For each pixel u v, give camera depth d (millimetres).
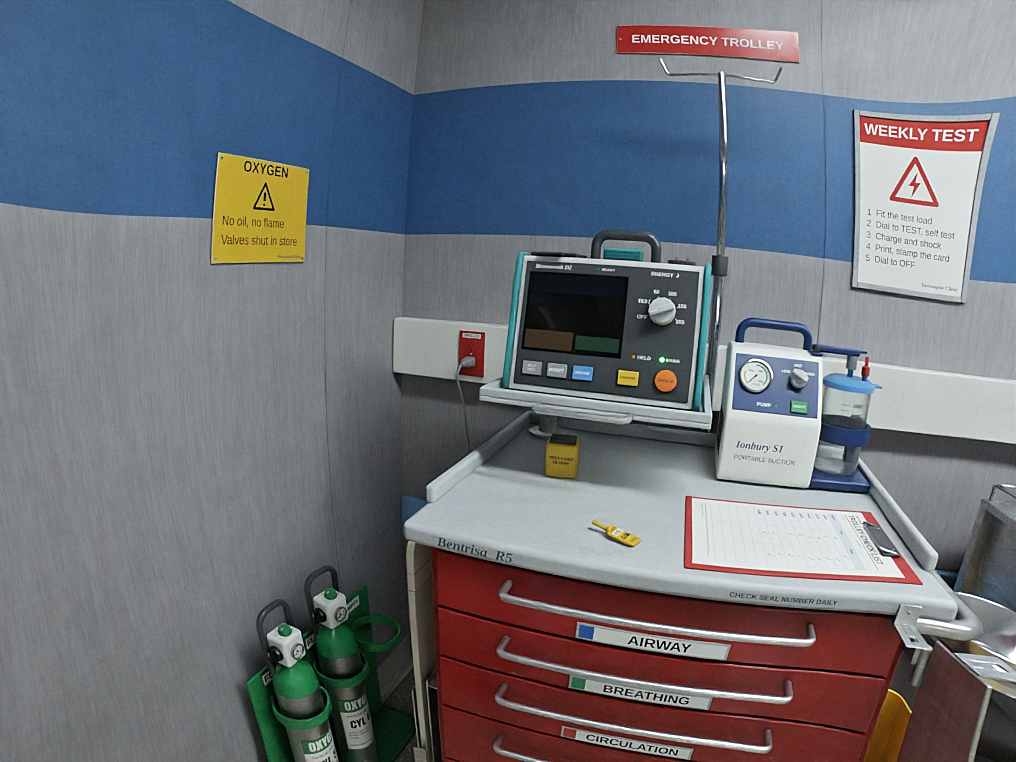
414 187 1393
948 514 1051
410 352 1422
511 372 887
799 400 830
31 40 490
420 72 1330
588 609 646
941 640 739
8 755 547
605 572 616
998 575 864
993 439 952
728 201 1139
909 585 514
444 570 708
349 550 1315
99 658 617
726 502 788
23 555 526
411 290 1447
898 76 936
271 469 1020
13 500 512
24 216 495
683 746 635
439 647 741
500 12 1225
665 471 933
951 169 929
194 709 780
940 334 1004
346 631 1047
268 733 902
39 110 497
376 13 1100
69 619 578
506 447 1034
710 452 1042
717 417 1232
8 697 534
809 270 1101
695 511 758
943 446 1037
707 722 616
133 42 577
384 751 1204
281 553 1055
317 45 941
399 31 1212
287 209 972
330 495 1225
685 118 1134
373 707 1340
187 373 790
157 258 696
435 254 1405
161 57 617
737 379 873
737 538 669
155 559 722
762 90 1056
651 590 601
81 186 548
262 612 853
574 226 1271
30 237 503
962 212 937
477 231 1356
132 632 667
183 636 769
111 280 618
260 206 898
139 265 664
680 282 804
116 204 603
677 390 800
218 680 844
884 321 1054
